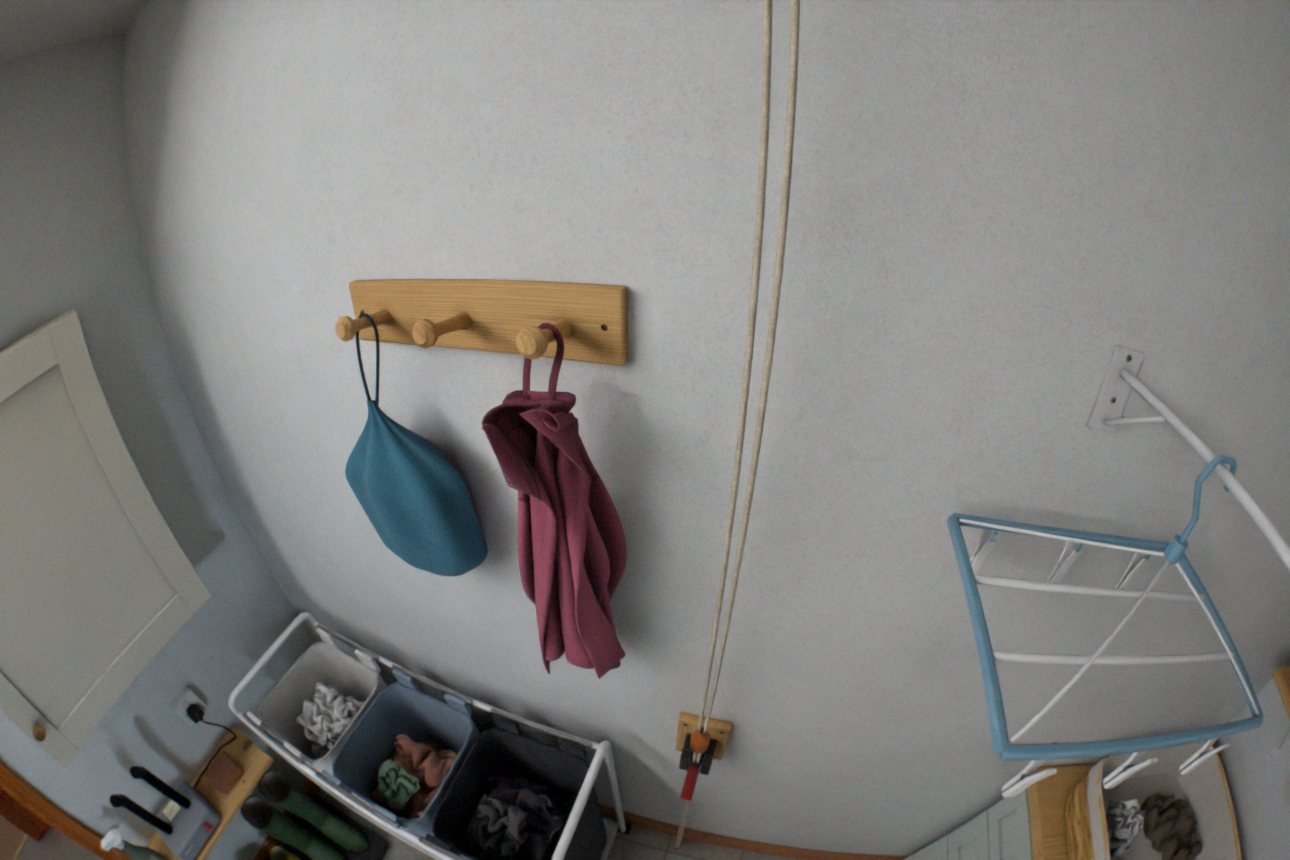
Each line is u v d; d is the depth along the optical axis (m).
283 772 1.150
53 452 0.440
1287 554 0.119
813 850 1.181
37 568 0.388
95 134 0.442
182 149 0.504
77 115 0.375
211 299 0.656
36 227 0.377
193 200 0.553
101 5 0.241
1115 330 0.327
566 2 0.325
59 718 0.360
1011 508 0.450
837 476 0.495
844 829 1.032
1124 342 0.328
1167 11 0.156
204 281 0.639
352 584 0.987
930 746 0.718
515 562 0.726
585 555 0.561
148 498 0.665
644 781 1.107
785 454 0.499
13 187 0.284
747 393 0.404
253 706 1.075
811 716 0.741
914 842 1.024
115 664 0.539
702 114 0.356
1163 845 0.388
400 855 1.153
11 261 0.335
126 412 0.705
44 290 0.439
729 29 0.311
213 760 0.862
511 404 0.443
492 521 0.690
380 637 1.104
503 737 0.981
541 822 0.872
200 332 0.717
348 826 1.129
